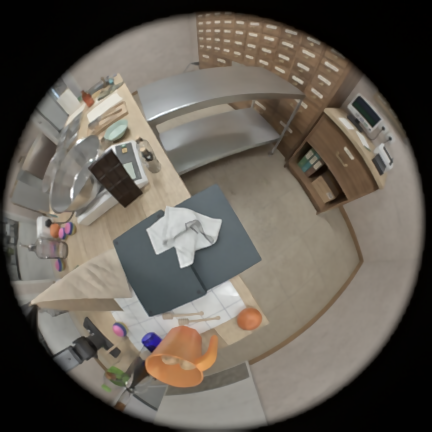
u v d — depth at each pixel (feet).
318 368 1.352
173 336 0.788
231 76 1.724
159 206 1.198
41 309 0.391
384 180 1.328
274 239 3.935
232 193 4.195
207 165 4.386
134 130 1.402
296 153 3.485
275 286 3.671
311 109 2.159
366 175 1.670
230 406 1.233
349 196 2.431
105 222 1.174
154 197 1.215
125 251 1.015
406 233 1.179
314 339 2.447
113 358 0.847
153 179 1.250
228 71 1.794
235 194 4.192
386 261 2.159
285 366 2.122
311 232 3.960
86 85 2.657
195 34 2.499
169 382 0.489
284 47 1.064
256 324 0.850
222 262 1.057
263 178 4.299
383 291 1.550
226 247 1.075
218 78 1.694
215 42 2.037
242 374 2.471
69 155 0.829
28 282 1.609
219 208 1.128
